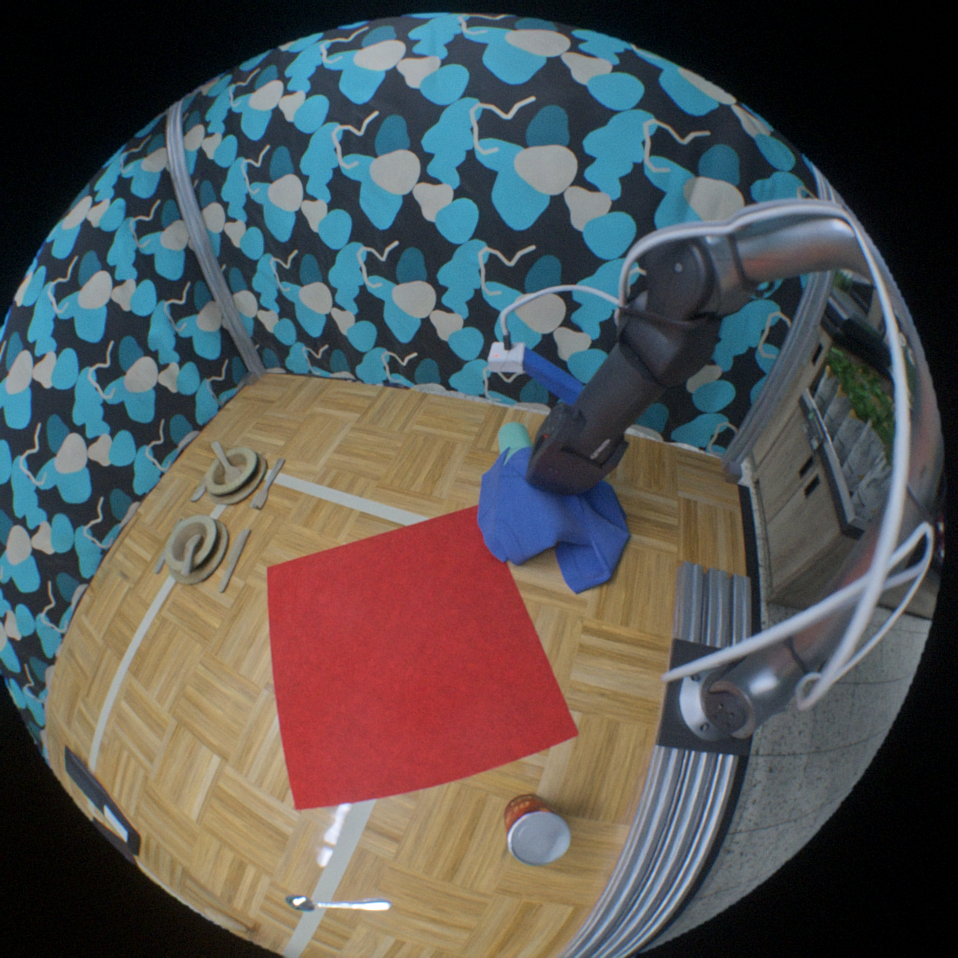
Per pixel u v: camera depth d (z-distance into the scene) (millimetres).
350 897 255
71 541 479
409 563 521
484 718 391
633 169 312
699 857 225
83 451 481
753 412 487
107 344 473
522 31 156
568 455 396
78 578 497
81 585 507
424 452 651
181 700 404
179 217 496
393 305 617
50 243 176
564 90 248
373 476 627
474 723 388
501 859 289
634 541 516
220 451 640
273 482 639
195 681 423
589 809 315
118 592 512
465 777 351
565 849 214
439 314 610
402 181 423
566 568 495
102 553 565
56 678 386
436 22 151
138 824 255
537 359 374
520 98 277
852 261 83
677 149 263
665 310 238
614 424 348
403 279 565
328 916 230
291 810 326
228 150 392
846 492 723
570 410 385
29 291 198
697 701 326
